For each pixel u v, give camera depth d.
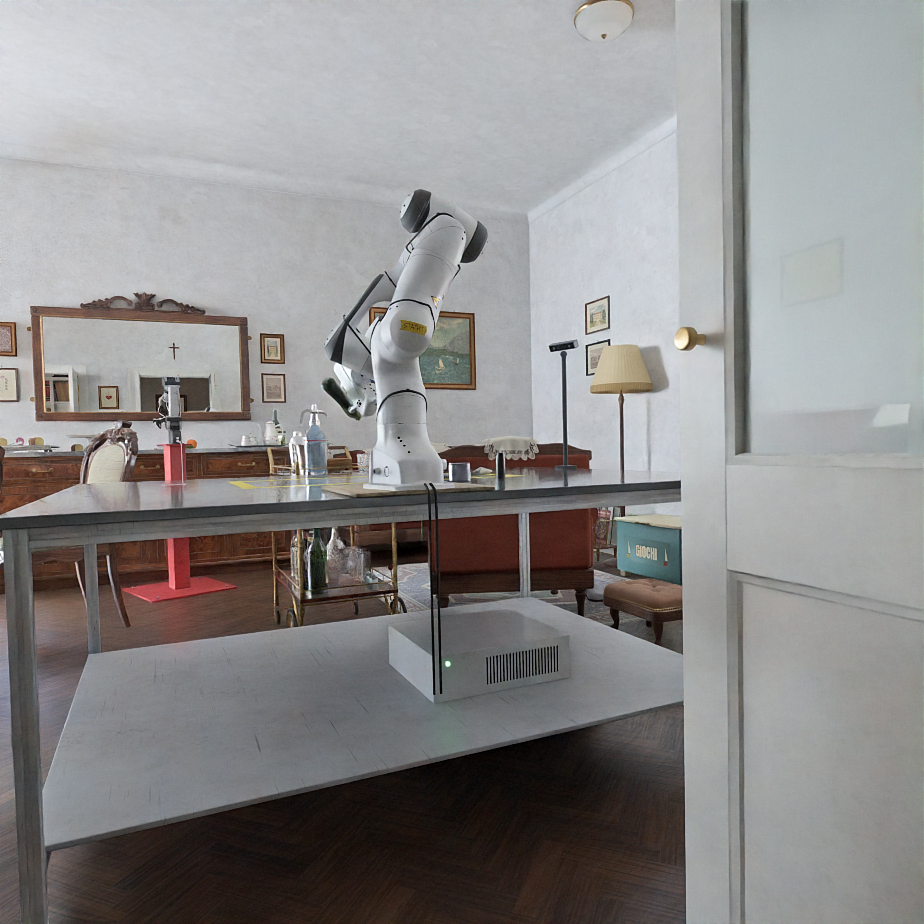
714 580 0.911
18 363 4.748
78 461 4.474
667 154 4.625
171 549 4.325
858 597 0.722
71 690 2.544
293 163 5.159
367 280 5.753
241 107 4.301
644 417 4.944
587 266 5.530
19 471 4.337
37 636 3.318
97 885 1.388
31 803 1.101
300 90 4.114
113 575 3.384
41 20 3.395
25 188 4.741
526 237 6.366
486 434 6.243
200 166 5.138
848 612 0.744
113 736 1.576
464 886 1.358
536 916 1.267
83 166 4.878
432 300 1.464
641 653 2.101
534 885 1.356
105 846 1.526
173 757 1.460
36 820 1.104
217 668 2.053
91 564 2.236
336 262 5.642
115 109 4.288
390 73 3.951
